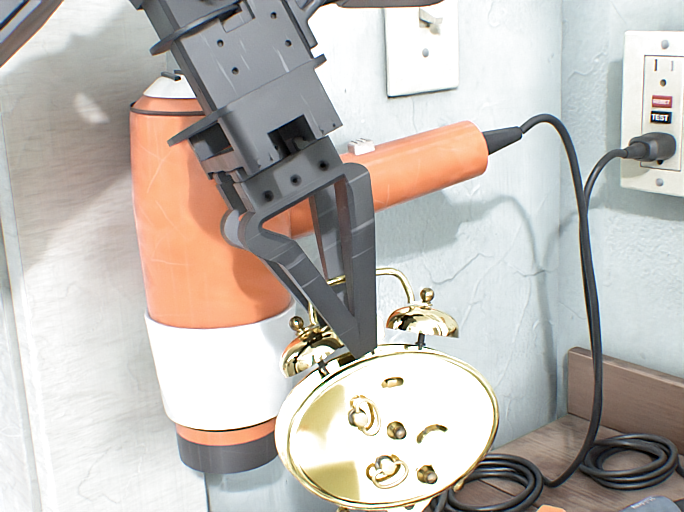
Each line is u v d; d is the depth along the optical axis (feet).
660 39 2.280
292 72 1.090
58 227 1.748
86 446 1.863
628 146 2.257
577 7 2.584
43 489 1.861
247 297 1.708
